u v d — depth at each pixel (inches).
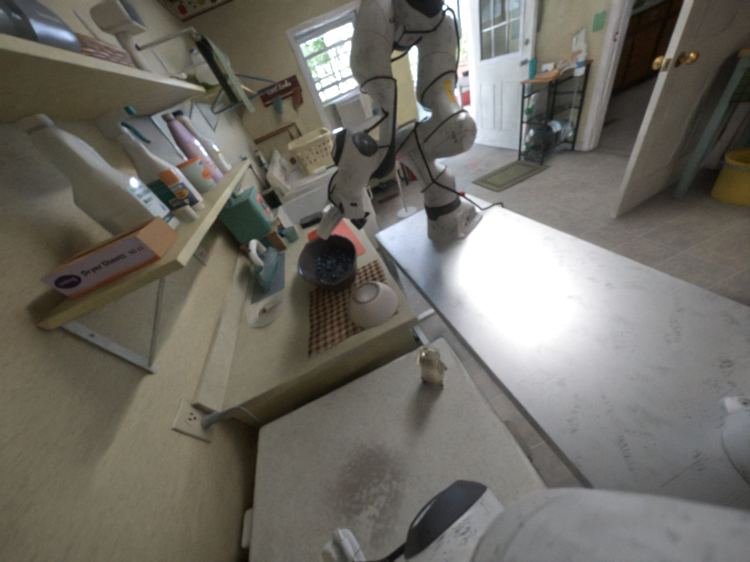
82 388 15.94
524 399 17.72
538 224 30.68
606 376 17.12
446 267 30.49
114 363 18.33
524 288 24.54
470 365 54.03
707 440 13.53
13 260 15.62
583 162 97.45
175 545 16.77
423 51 25.02
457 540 8.24
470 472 16.52
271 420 28.41
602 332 19.25
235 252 45.16
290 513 18.15
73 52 15.28
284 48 100.79
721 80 56.56
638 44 119.88
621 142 98.94
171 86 28.43
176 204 26.45
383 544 15.40
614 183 82.23
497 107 123.31
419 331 55.45
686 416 14.46
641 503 2.46
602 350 18.35
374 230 94.38
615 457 14.20
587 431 15.39
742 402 14.01
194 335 26.87
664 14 116.32
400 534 15.47
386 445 19.32
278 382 24.89
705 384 15.18
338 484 18.49
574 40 85.82
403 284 80.20
